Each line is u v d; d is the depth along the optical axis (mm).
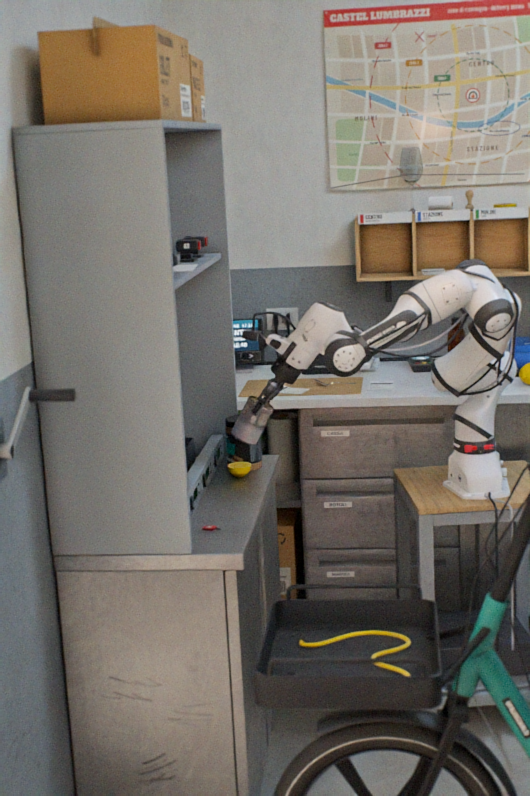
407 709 2191
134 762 2741
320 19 4041
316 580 3813
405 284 4209
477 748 2371
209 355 3351
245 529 2758
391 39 4018
